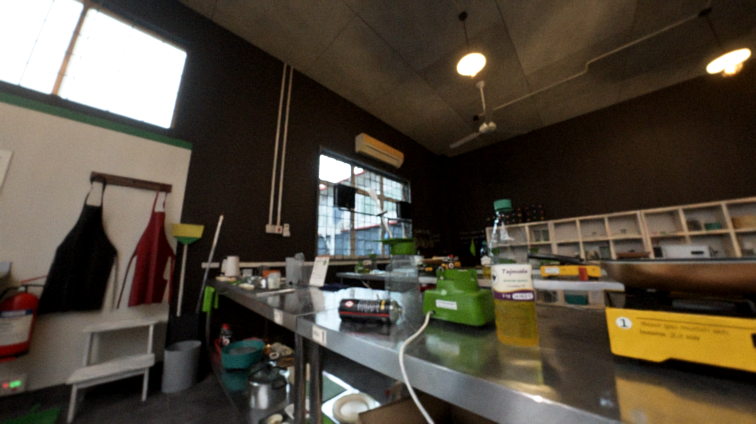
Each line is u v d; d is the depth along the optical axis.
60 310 1.393
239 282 1.437
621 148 3.765
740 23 2.384
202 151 2.206
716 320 0.261
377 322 0.629
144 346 1.693
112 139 1.731
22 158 1.388
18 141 1.383
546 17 2.436
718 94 3.035
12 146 1.363
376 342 0.474
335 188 3.314
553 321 0.563
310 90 3.317
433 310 0.611
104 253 1.597
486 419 0.694
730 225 2.681
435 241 5.282
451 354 0.401
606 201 3.836
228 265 1.953
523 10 2.370
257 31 2.581
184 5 2.233
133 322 1.554
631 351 0.312
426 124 4.648
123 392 1.465
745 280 0.264
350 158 3.650
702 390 0.247
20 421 1.111
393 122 4.571
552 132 4.561
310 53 2.923
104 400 1.367
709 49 2.735
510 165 5.095
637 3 2.245
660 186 3.377
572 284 1.315
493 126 3.233
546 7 2.329
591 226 3.939
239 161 2.459
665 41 2.656
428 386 0.366
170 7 2.138
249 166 2.532
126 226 1.728
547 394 0.266
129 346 1.632
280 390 1.141
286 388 1.184
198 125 2.207
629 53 2.853
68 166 1.538
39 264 1.383
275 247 2.619
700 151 3.112
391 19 2.497
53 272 1.382
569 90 3.589
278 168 2.787
